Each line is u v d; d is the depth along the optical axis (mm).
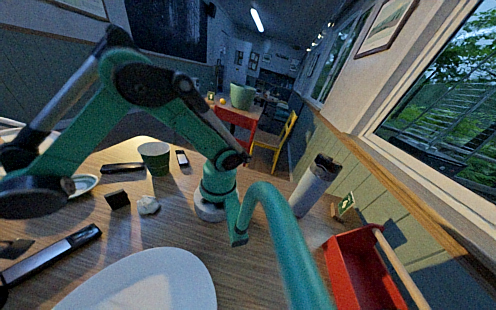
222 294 276
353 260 400
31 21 1211
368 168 642
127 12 1841
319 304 69
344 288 301
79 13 1457
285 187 605
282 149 2687
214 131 267
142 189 420
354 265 388
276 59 5710
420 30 595
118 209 356
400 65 655
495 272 243
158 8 2214
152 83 146
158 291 252
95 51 160
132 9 1884
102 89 159
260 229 412
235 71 5490
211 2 3243
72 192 186
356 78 1005
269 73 6002
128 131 1868
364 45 1010
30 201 153
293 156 2121
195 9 2968
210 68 4284
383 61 775
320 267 366
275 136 1924
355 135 870
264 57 5739
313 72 2608
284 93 5847
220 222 398
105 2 1620
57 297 223
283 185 613
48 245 269
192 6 2865
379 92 727
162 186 447
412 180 473
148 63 140
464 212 360
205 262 311
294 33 4217
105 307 223
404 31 690
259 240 384
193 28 3078
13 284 216
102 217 332
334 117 1162
